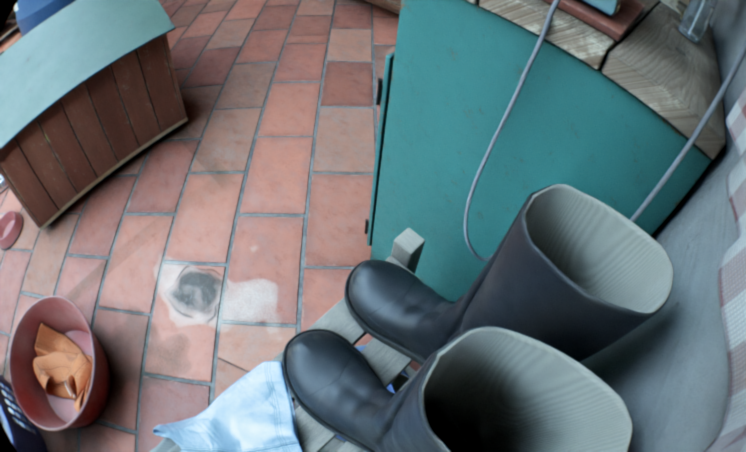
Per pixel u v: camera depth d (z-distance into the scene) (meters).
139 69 1.066
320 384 0.465
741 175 0.112
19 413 0.598
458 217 0.749
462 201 0.714
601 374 0.333
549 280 0.241
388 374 0.535
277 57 1.760
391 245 0.997
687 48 0.467
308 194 1.293
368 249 1.192
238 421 0.460
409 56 0.589
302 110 1.531
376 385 0.449
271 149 1.392
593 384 0.188
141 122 1.211
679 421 0.148
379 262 0.584
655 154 0.394
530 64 0.430
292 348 0.496
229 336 0.988
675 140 0.361
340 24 2.005
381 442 0.394
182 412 0.842
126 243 1.104
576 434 0.211
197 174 1.301
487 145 0.594
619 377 0.284
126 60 0.997
